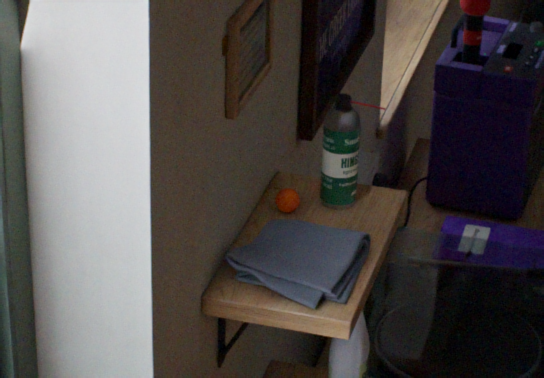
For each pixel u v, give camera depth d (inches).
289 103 91.96
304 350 108.14
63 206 69.65
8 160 67.07
